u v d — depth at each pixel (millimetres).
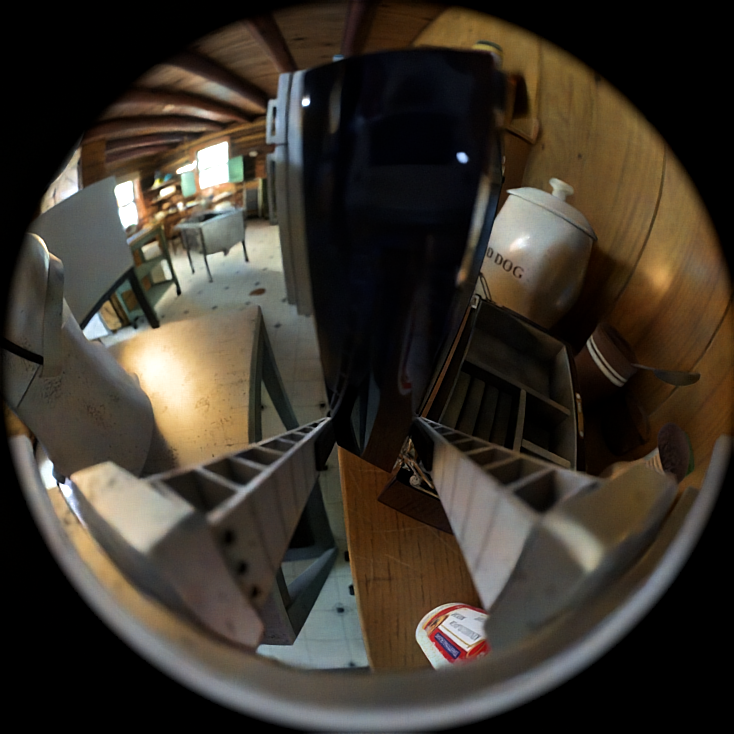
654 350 148
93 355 90
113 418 102
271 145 2612
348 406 68
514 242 226
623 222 149
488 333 224
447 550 128
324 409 1158
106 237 429
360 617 91
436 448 65
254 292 1823
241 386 202
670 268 85
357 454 94
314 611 514
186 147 1916
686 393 80
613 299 222
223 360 220
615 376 166
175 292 1829
